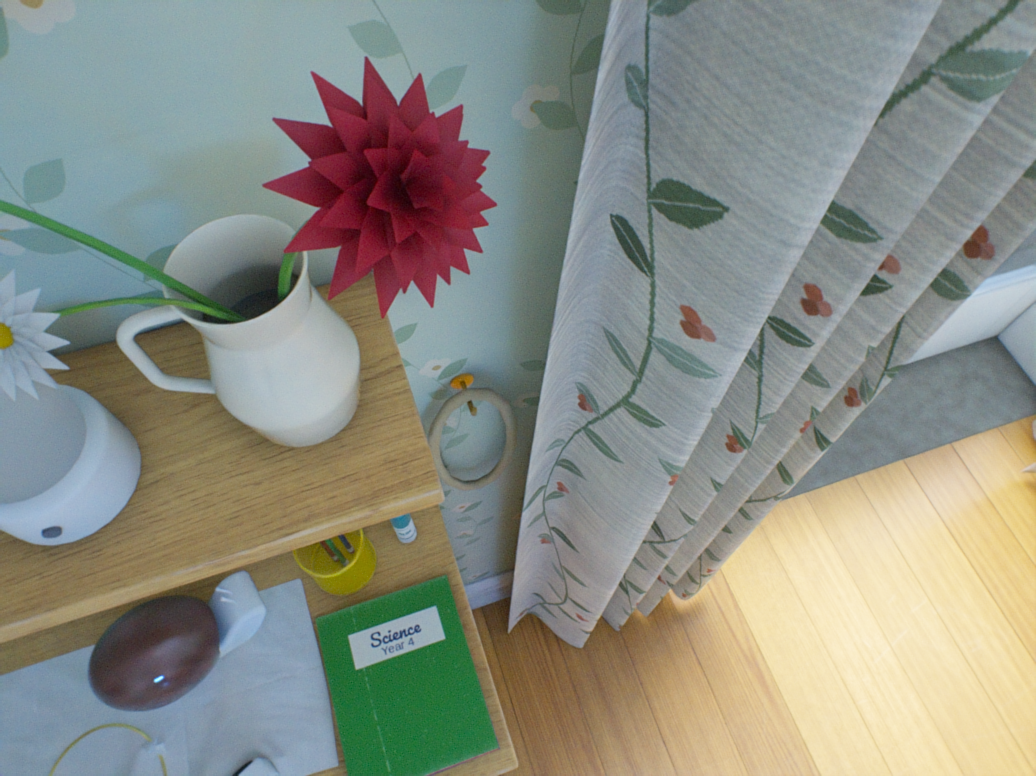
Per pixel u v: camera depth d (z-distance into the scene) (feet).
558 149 1.729
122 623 2.505
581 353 2.246
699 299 1.609
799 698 5.131
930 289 1.976
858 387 2.421
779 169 1.226
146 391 1.717
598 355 2.195
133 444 1.606
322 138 0.687
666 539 3.388
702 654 5.281
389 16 1.308
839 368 2.117
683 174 1.433
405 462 1.621
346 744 2.599
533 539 3.725
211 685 2.753
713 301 1.577
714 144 1.314
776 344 1.917
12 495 1.360
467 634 2.835
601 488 2.784
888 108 1.293
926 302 2.007
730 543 4.023
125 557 1.526
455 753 2.580
